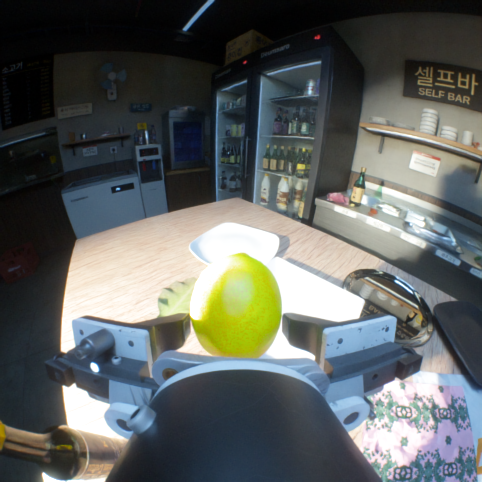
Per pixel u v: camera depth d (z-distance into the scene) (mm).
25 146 1969
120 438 120
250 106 1169
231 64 1119
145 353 57
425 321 302
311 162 972
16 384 354
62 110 1049
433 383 175
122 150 1774
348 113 950
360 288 424
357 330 65
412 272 627
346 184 1363
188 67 1737
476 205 647
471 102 438
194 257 516
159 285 402
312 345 101
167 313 331
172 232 645
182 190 2090
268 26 1226
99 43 904
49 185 1294
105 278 395
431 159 814
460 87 448
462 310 286
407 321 314
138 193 1609
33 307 871
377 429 142
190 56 1657
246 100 1163
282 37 1204
